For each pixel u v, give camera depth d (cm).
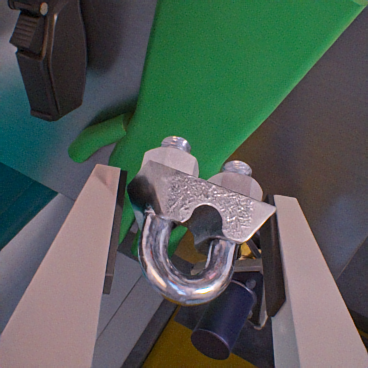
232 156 42.1
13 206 108.3
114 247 12.0
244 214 12.8
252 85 35.3
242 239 12.6
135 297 169.3
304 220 13.8
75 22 38.9
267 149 40.2
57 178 54.6
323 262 12.9
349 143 36.6
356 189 38.7
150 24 38.1
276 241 13.2
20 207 109.8
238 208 12.8
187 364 163.9
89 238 11.8
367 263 165.4
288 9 31.2
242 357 168.7
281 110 37.5
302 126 37.5
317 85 35.1
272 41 32.8
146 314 165.9
